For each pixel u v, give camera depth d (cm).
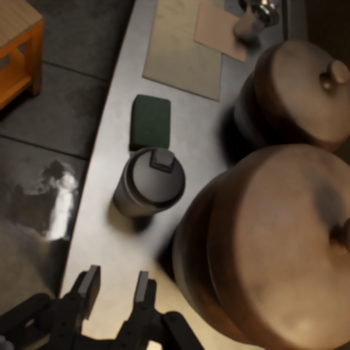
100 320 48.6
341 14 81.1
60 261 102.1
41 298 18.8
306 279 31.0
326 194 34.6
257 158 36.6
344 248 31.9
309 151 37.8
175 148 61.4
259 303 30.4
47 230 103.4
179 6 71.4
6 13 76.3
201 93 66.5
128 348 15.6
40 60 96.4
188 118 64.2
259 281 30.7
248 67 73.7
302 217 32.6
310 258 31.5
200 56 69.3
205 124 65.1
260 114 54.3
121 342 15.9
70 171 111.3
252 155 38.5
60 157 111.4
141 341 17.1
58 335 15.7
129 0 140.5
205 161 62.8
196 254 38.5
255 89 52.1
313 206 33.4
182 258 40.9
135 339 16.3
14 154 106.0
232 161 65.0
